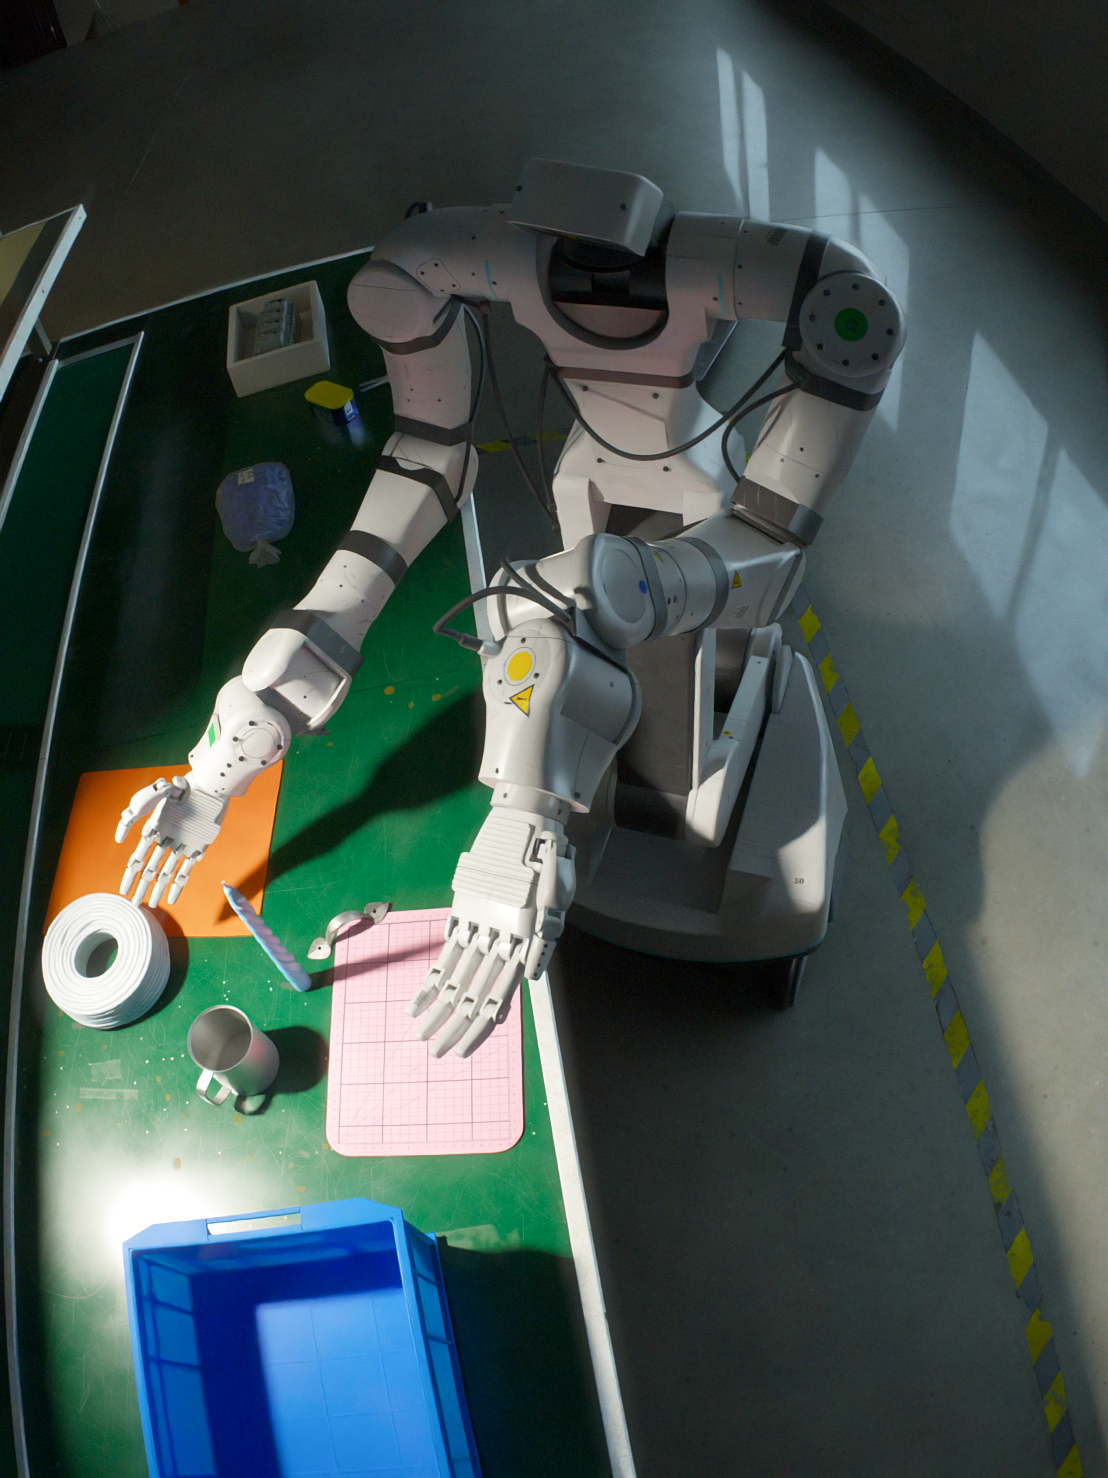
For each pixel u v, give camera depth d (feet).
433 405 3.848
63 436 6.626
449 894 4.232
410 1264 2.940
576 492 3.962
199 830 3.950
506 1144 3.597
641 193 2.751
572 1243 3.360
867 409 3.046
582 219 2.808
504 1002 2.297
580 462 3.867
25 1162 3.691
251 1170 3.627
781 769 5.825
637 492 3.919
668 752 4.942
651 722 4.851
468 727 4.704
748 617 3.268
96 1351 3.209
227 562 5.561
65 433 6.644
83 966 4.115
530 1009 3.905
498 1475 2.884
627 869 5.878
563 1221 3.415
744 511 3.438
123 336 7.333
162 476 6.128
